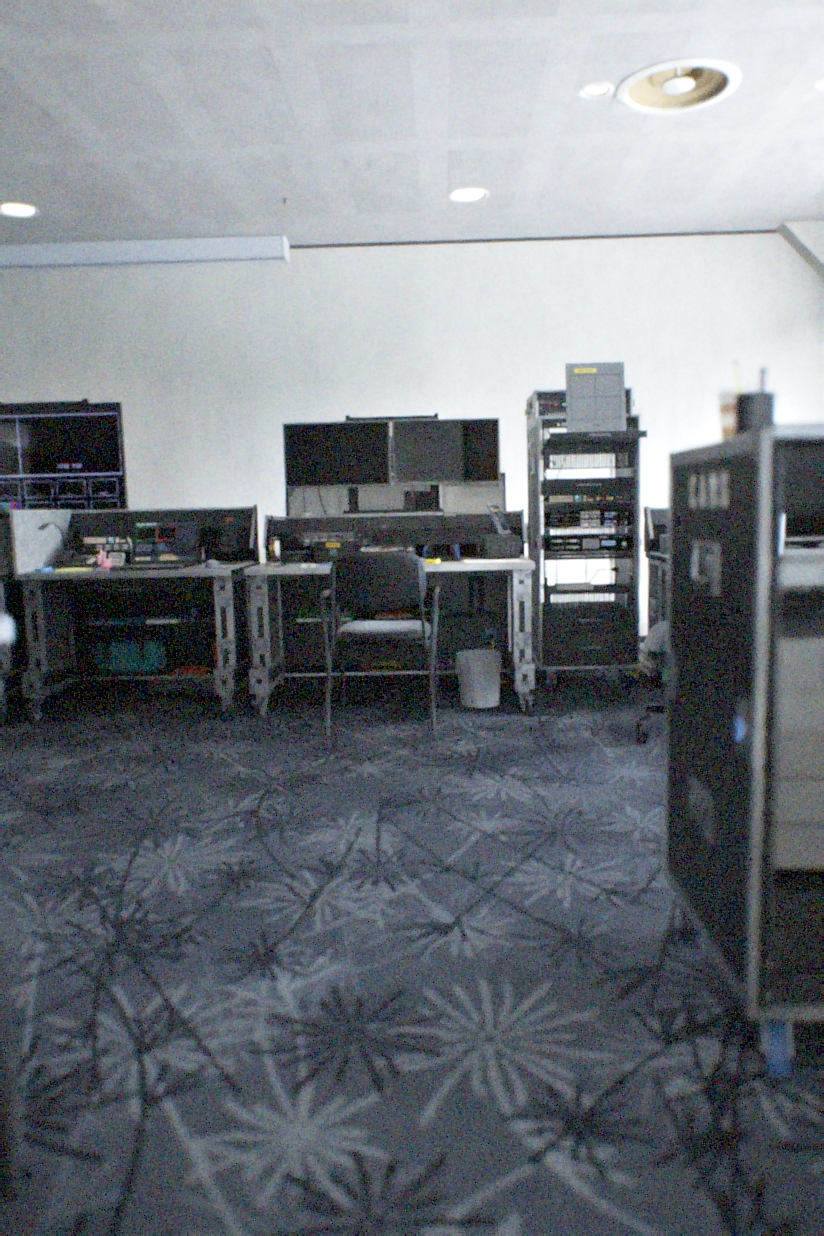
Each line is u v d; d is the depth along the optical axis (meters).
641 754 3.734
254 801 3.247
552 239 6.766
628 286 6.766
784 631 1.797
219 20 3.670
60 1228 1.320
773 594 1.497
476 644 5.205
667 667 2.109
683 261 6.733
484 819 3.003
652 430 6.895
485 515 5.044
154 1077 1.669
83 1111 1.579
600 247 6.736
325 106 4.475
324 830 2.936
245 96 4.346
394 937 2.192
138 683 5.573
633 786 3.315
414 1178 1.402
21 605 4.751
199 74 4.119
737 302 6.760
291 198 5.779
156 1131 1.523
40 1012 1.898
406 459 5.386
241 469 7.015
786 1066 1.578
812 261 6.636
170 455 7.015
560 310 6.801
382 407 6.926
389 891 2.456
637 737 3.890
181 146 4.920
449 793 3.285
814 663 1.686
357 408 6.932
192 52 3.920
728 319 6.777
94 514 5.139
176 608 5.224
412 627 4.257
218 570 4.470
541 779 3.426
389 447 5.380
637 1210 1.328
